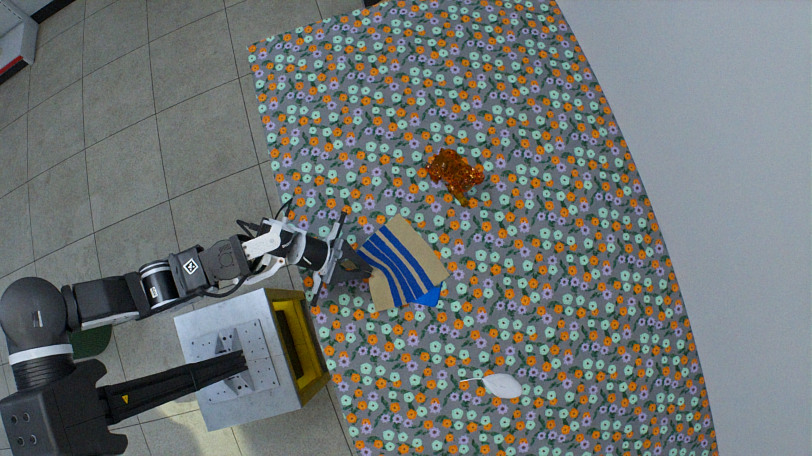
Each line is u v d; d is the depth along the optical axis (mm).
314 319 840
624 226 872
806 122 418
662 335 829
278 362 1121
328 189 887
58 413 395
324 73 935
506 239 868
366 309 844
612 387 811
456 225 873
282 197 884
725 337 712
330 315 842
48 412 379
